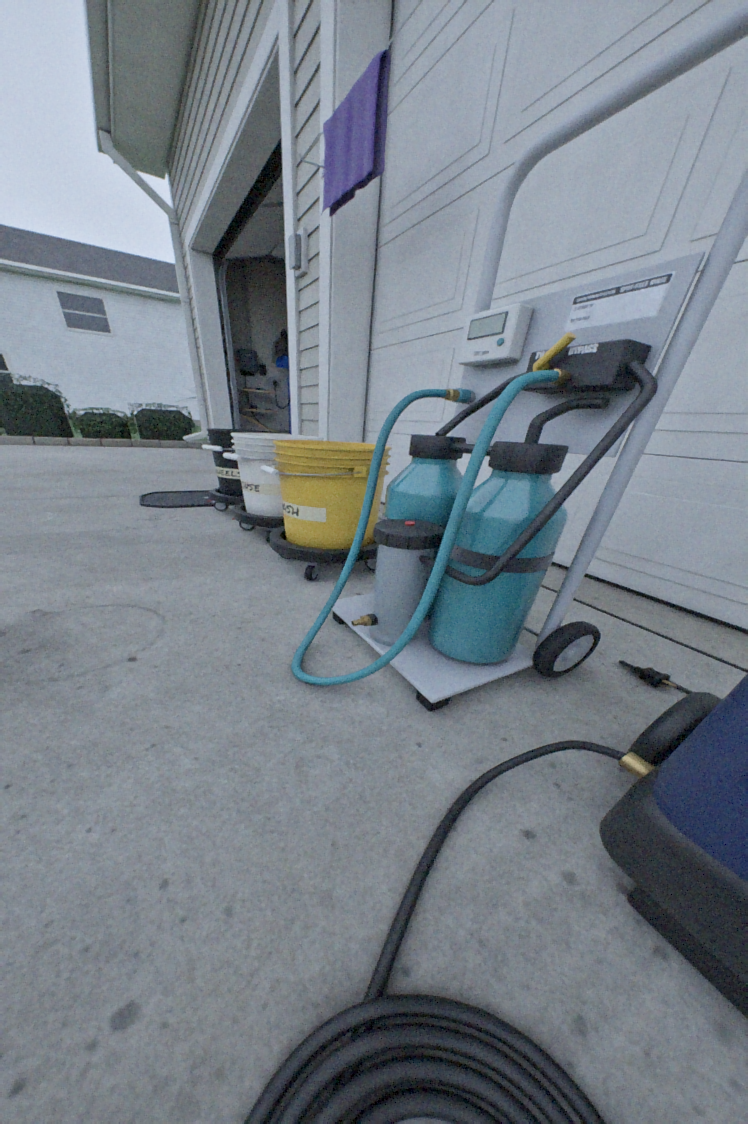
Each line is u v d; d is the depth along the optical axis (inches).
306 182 66.80
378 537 22.81
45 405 164.33
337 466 34.60
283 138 68.12
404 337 65.96
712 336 32.67
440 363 59.98
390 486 26.31
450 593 23.13
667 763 12.44
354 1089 9.55
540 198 41.86
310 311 76.50
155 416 186.79
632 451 19.01
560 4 36.36
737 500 33.79
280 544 40.13
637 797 13.17
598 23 34.32
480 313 22.91
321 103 56.79
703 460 35.26
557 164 39.76
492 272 23.54
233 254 145.49
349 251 64.73
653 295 16.65
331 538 39.55
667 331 16.54
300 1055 10.19
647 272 16.66
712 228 31.24
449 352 58.00
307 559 39.24
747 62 27.86
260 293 174.76
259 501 51.23
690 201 32.06
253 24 69.69
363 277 67.79
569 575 23.47
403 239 60.88
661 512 38.92
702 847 11.29
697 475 35.89
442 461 24.75
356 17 51.12
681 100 31.07
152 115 121.26
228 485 63.45
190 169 122.20
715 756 10.55
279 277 174.97
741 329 31.10
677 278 15.86
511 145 43.38
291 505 38.72
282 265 161.45
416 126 53.56
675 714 17.76
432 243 55.99
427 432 66.54
